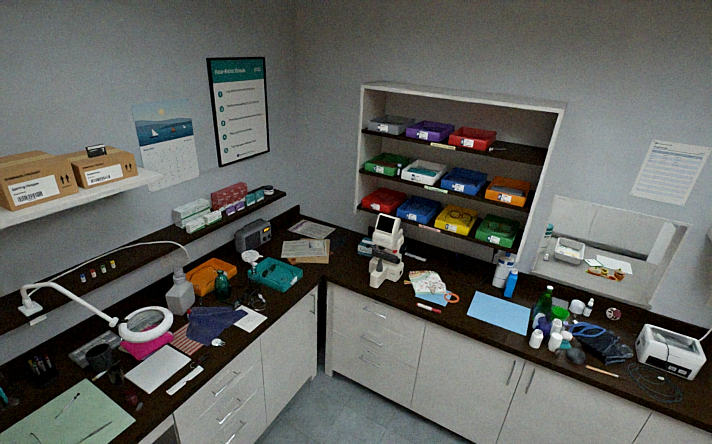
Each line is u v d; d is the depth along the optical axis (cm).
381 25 212.3
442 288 214.2
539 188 174.3
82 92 144.9
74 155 139.9
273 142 250.8
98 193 132.2
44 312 135.4
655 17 155.2
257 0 207.5
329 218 285.4
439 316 196.4
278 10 223.2
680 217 176.0
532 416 190.7
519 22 179.2
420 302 206.0
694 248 177.8
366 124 213.5
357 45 223.7
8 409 137.2
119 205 169.6
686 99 159.8
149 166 177.0
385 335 221.7
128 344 165.0
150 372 154.1
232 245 239.4
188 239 184.4
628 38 161.8
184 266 211.0
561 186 196.6
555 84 181.2
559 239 272.6
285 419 235.1
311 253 244.0
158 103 172.6
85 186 133.8
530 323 195.3
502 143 197.6
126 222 174.7
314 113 256.9
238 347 169.8
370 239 252.8
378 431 231.3
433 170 215.1
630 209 184.9
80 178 132.6
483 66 194.0
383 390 240.9
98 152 140.2
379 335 223.9
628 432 168.0
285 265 225.3
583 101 178.2
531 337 179.6
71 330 163.6
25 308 132.6
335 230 276.4
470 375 200.9
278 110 246.7
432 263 242.7
